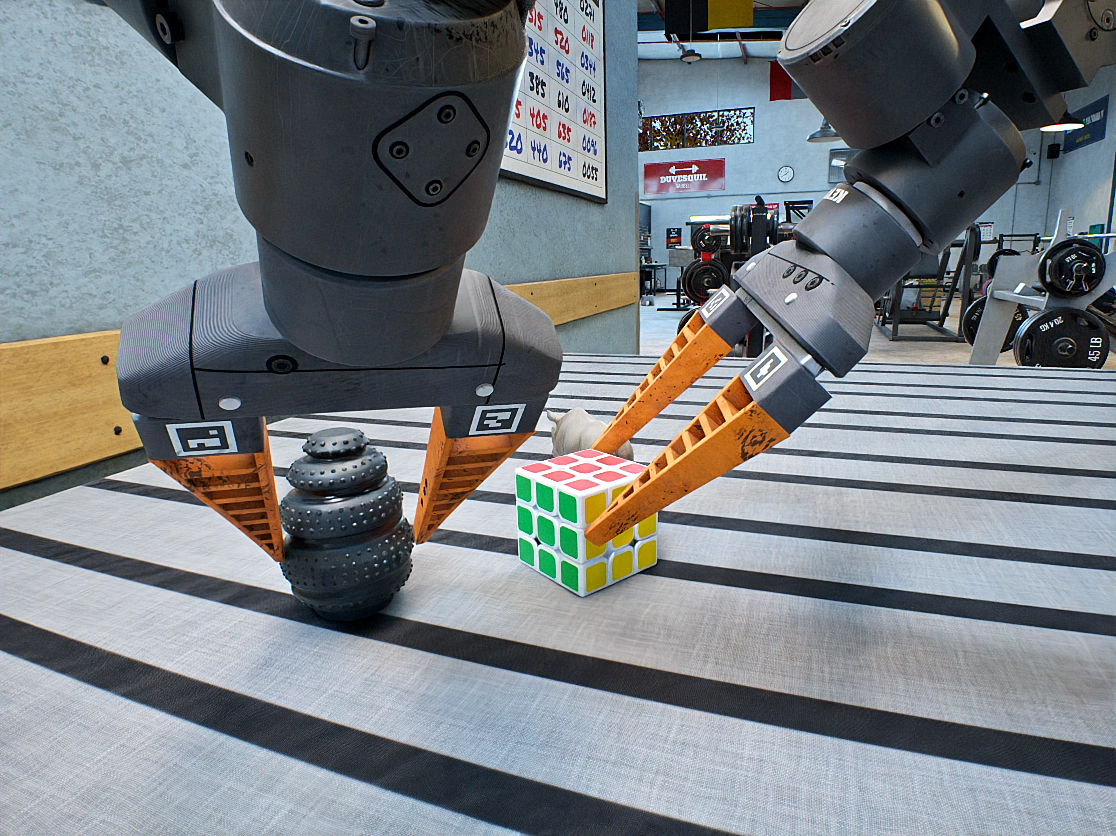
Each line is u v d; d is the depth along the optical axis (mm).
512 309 203
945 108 247
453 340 183
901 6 224
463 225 139
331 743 230
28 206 617
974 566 345
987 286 12561
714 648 282
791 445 581
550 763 219
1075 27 246
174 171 771
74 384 656
